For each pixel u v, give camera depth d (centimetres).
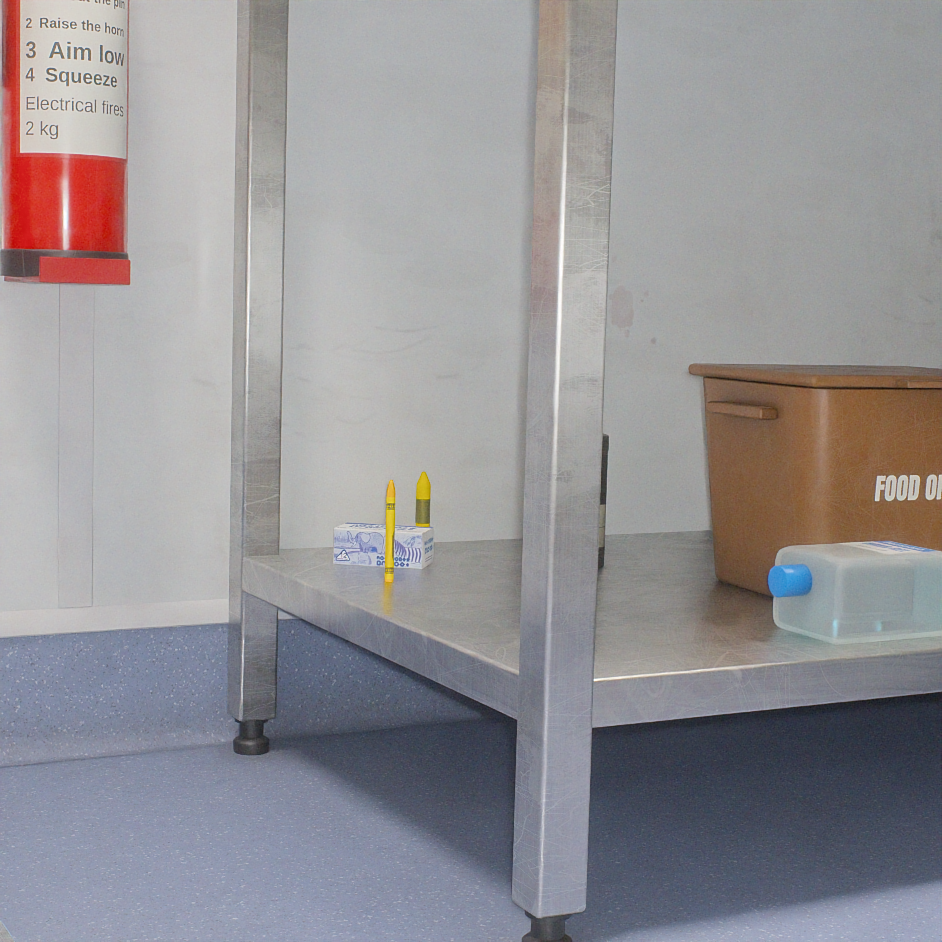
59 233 153.6
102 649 171.8
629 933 127.3
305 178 176.9
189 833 147.8
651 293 197.3
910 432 149.8
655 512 200.6
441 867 140.8
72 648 170.4
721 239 201.0
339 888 135.2
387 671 186.5
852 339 211.2
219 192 172.9
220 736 177.7
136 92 168.1
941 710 200.9
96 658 171.6
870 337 212.4
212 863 140.2
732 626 140.6
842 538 148.9
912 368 165.4
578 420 116.9
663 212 197.0
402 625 138.1
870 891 137.9
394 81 180.3
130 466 171.6
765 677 126.4
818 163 206.2
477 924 128.3
